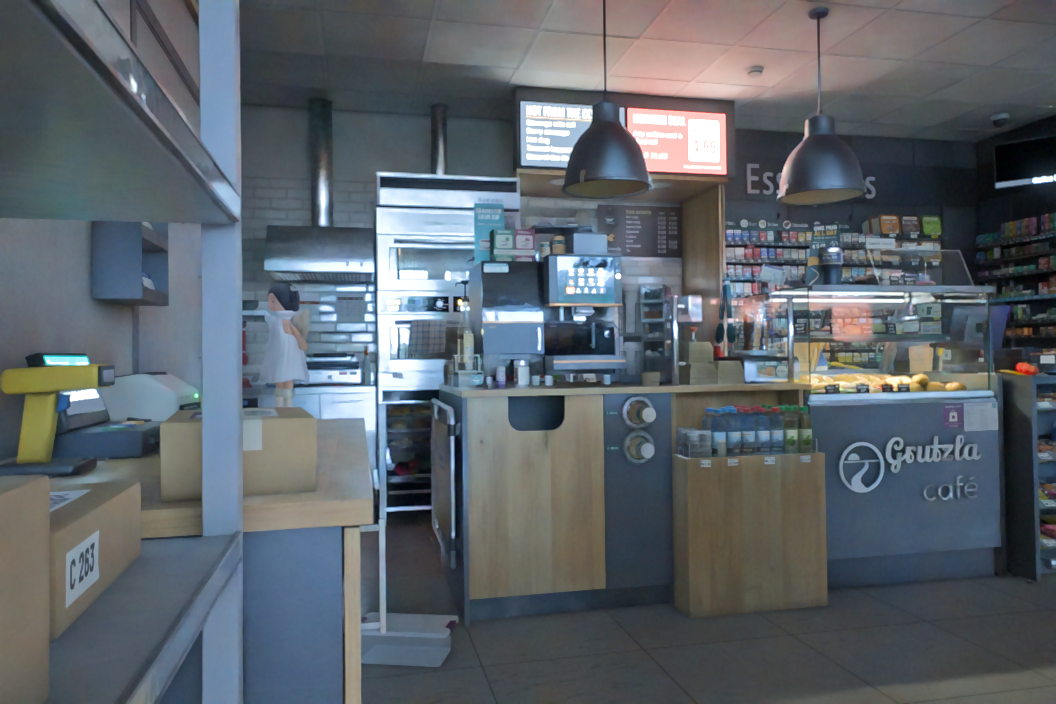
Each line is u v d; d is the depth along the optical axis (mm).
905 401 3551
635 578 3236
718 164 5517
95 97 409
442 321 4877
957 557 3640
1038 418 4008
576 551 3180
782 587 3217
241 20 4145
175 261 2478
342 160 5659
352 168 5674
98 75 382
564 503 3172
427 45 4501
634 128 5378
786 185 4046
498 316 3434
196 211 722
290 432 910
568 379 5909
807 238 5941
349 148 5671
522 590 3126
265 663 848
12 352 1307
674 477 3260
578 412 3193
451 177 4986
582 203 6072
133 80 430
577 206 6058
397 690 2488
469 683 2533
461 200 4990
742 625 3045
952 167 6666
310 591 860
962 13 4190
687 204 6144
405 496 5304
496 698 2420
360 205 5682
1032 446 3541
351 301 5653
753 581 3188
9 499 359
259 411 1041
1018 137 6323
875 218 6273
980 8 4133
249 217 5508
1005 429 3685
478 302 3537
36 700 390
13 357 1310
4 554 354
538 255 3805
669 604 3309
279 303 1831
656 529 3261
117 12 1905
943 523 3578
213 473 786
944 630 2973
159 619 532
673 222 6216
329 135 5438
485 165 5898
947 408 3594
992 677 2544
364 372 5155
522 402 3651
